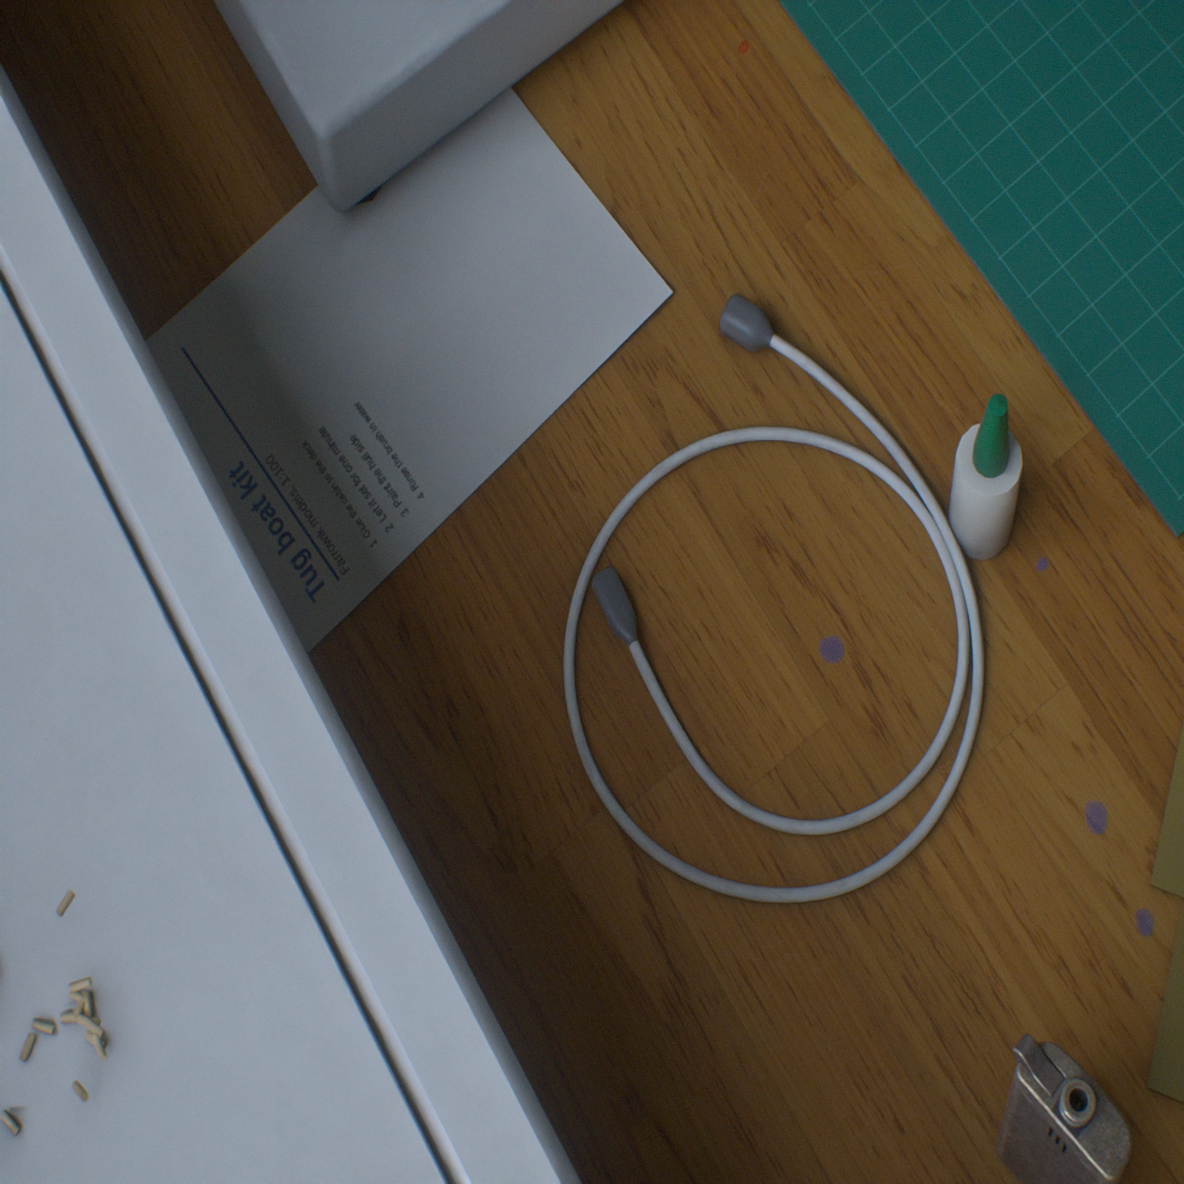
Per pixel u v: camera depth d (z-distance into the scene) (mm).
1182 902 925
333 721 772
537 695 976
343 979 736
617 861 947
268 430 1030
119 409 817
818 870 940
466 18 1029
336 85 1019
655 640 981
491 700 977
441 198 1067
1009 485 945
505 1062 725
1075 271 1029
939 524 984
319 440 1027
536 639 985
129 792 764
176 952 743
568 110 1081
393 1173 713
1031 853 937
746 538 996
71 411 822
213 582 790
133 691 777
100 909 750
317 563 1005
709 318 1036
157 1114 725
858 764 955
